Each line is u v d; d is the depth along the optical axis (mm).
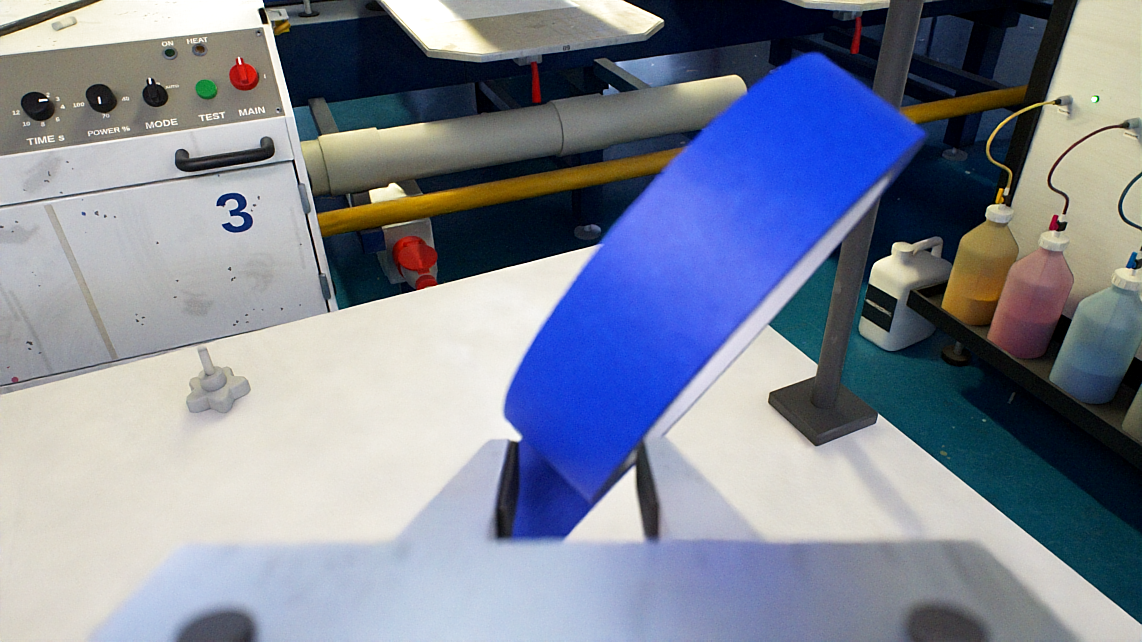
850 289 548
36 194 934
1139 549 1501
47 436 624
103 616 485
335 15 1945
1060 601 477
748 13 2305
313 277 1119
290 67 1919
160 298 1053
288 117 994
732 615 65
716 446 596
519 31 1439
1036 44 4323
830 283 2322
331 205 2847
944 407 1852
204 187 999
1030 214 1699
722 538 126
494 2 1640
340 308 2273
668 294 118
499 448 166
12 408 654
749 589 68
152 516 551
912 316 1981
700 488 145
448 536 128
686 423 618
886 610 65
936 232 2566
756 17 2322
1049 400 1540
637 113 1497
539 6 1600
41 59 941
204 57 989
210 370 639
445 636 63
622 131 1502
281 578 71
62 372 1062
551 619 65
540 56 1568
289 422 630
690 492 143
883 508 541
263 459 596
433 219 2734
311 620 65
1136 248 1502
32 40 981
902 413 1838
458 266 2459
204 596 68
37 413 648
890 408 1854
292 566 73
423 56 2023
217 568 73
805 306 2223
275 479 578
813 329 2129
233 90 986
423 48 1381
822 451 588
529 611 66
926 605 63
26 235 952
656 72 4079
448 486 147
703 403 637
